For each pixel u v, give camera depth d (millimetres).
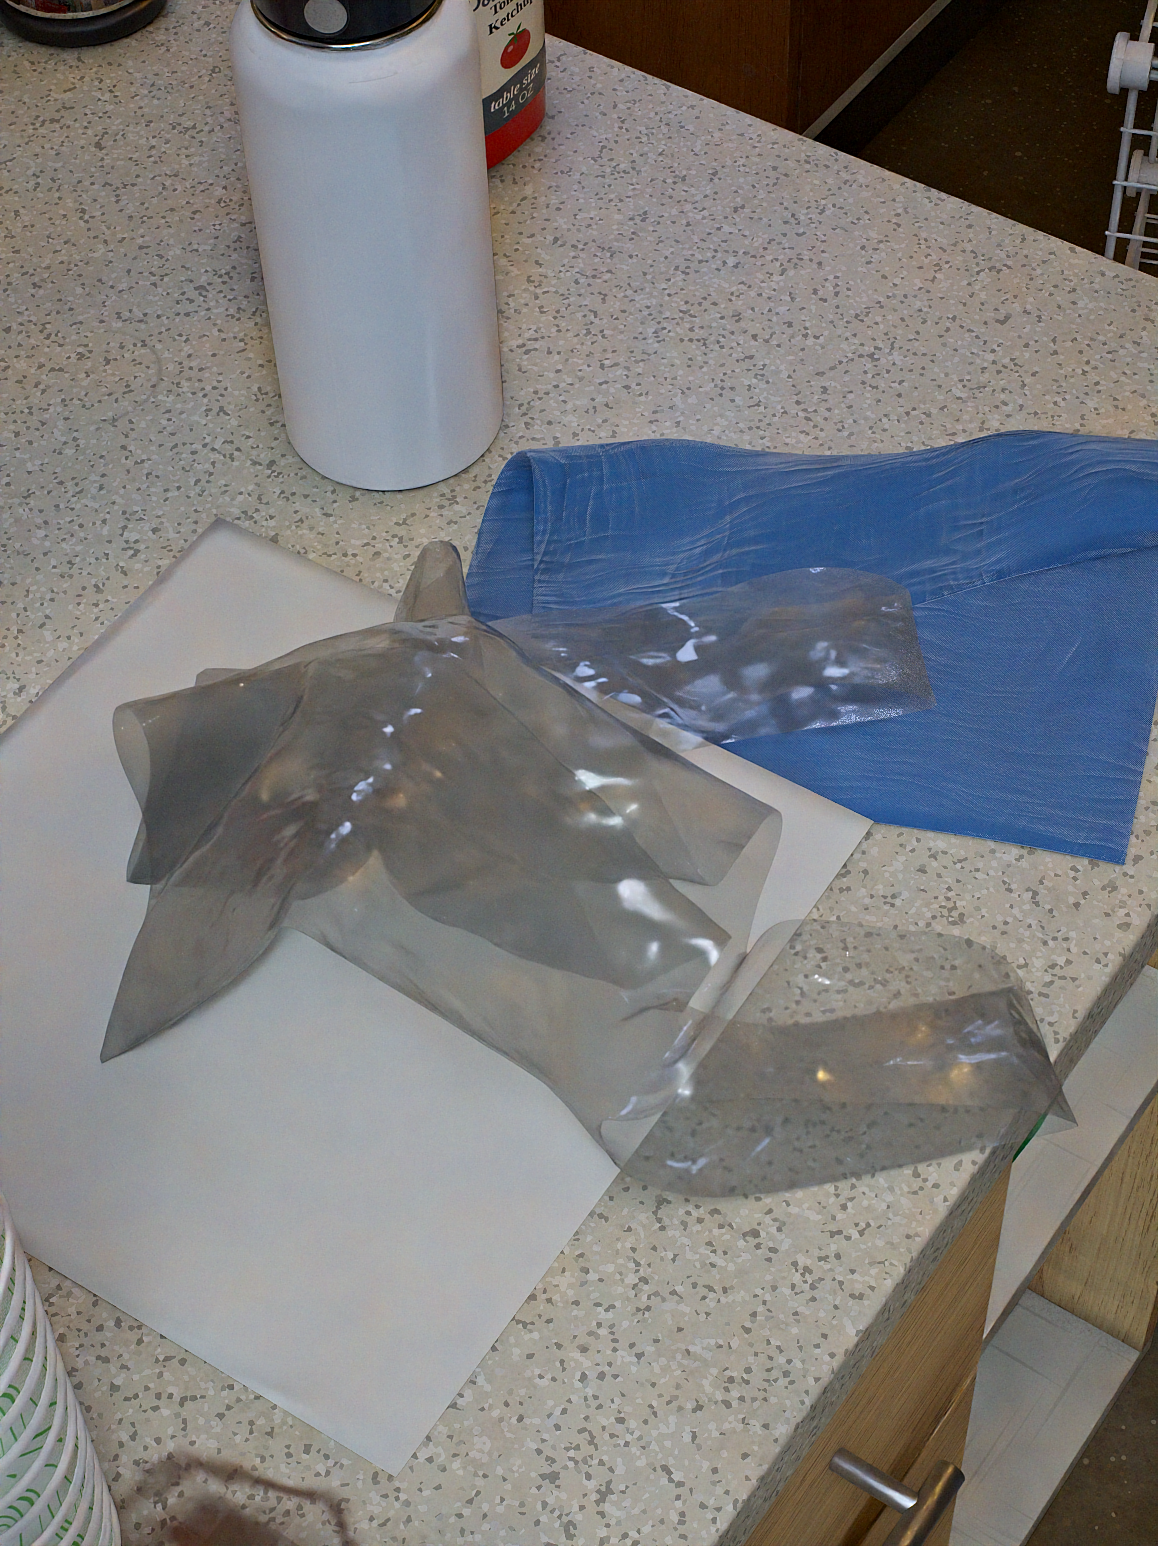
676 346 1189
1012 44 2793
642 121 1285
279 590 1107
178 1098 958
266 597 1104
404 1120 950
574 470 1102
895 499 1099
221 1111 954
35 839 1031
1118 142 2691
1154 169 2070
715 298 1207
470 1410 882
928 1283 1051
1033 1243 1388
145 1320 905
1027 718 1051
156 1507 865
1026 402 1160
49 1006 984
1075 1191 1406
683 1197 928
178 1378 892
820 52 2500
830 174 1257
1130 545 1101
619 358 1185
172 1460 874
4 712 1071
